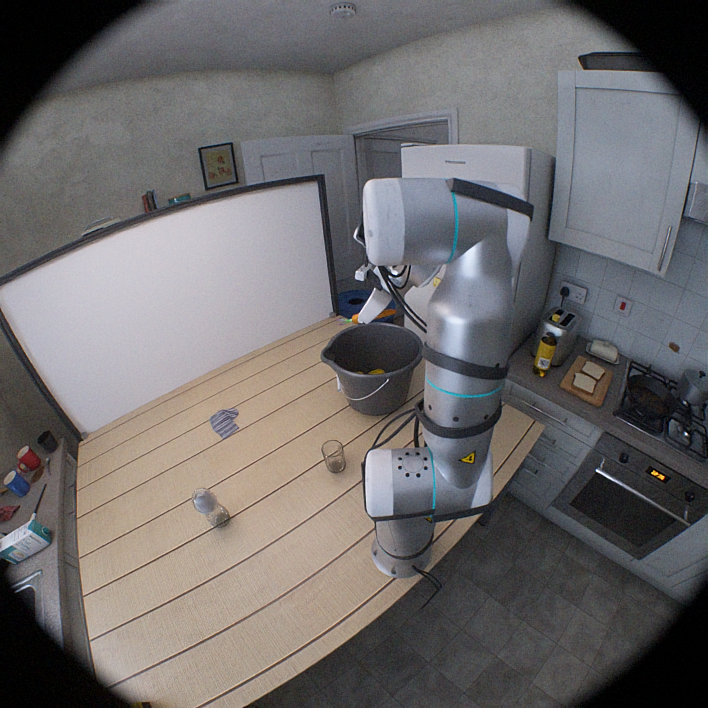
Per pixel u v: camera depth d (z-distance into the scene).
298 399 1.192
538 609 0.971
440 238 0.273
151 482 0.853
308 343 1.543
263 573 0.626
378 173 2.464
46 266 0.704
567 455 1.091
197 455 0.963
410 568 0.596
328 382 1.269
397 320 3.455
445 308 0.305
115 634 0.412
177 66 1.021
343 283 2.523
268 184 1.172
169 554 0.643
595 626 0.800
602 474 0.871
